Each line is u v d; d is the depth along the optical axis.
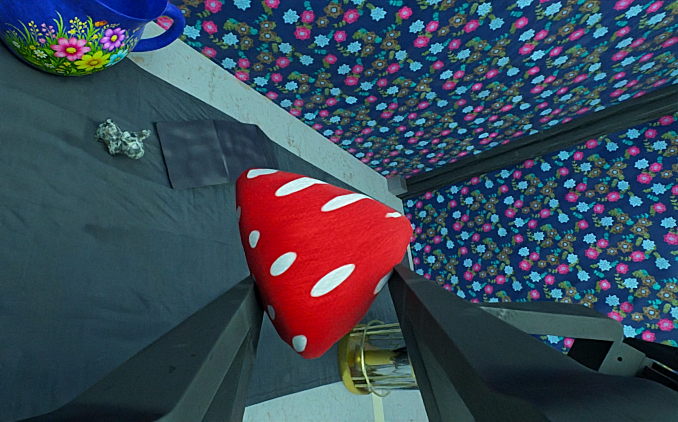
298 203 0.100
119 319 0.307
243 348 0.091
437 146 0.775
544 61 0.557
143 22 0.273
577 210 0.711
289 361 0.455
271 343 0.439
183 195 0.395
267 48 0.484
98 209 0.318
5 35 0.269
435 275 0.846
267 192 0.100
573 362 0.062
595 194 0.701
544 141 0.743
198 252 0.390
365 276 0.097
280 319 0.090
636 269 0.637
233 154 0.432
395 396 0.643
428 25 0.472
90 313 0.289
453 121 0.690
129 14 0.329
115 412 0.055
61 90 0.321
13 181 0.274
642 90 0.651
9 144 0.278
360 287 0.095
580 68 0.579
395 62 0.530
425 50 0.513
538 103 0.660
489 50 0.524
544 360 0.063
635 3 0.469
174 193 0.387
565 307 0.160
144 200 0.356
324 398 0.490
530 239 0.748
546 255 0.723
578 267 0.687
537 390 0.052
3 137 0.276
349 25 0.461
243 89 0.535
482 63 0.548
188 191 0.402
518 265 0.748
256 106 0.549
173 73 0.434
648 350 0.177
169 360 0.068
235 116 0.504
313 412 0.465
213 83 0.486
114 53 0.291
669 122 0.661
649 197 0.651
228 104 0.499
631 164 0.679
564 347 0.669
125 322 0.310
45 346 0.261
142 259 0.338
